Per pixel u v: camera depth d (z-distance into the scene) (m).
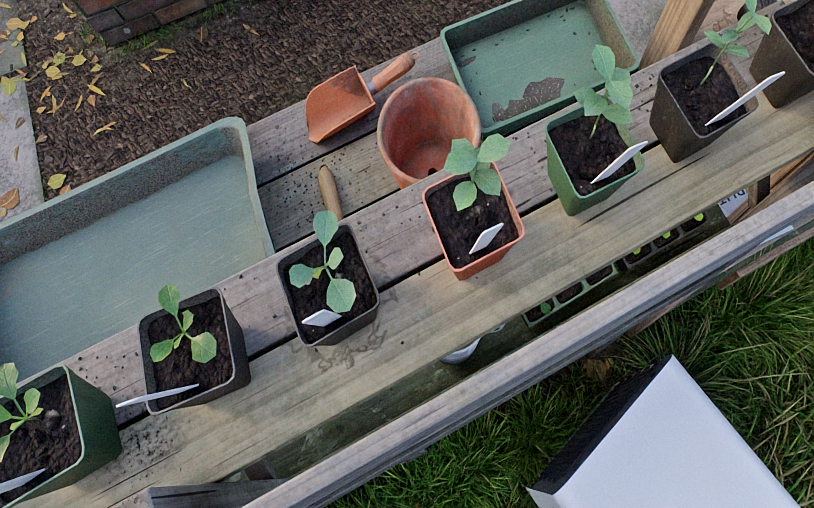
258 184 1.003
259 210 0.810
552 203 0.619
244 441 0.541
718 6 1.093
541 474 1.456
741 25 0.503
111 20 2.052
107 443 0.511
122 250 0.960
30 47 2.148
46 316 0.923
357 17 2.175
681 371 1.194
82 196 0.933
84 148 2.000
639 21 2.146
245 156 0.904
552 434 1.607
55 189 1.948
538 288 0.588
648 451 1.137
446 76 1.073
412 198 0.624
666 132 0.615
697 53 0.591
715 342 1.656
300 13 2.185
